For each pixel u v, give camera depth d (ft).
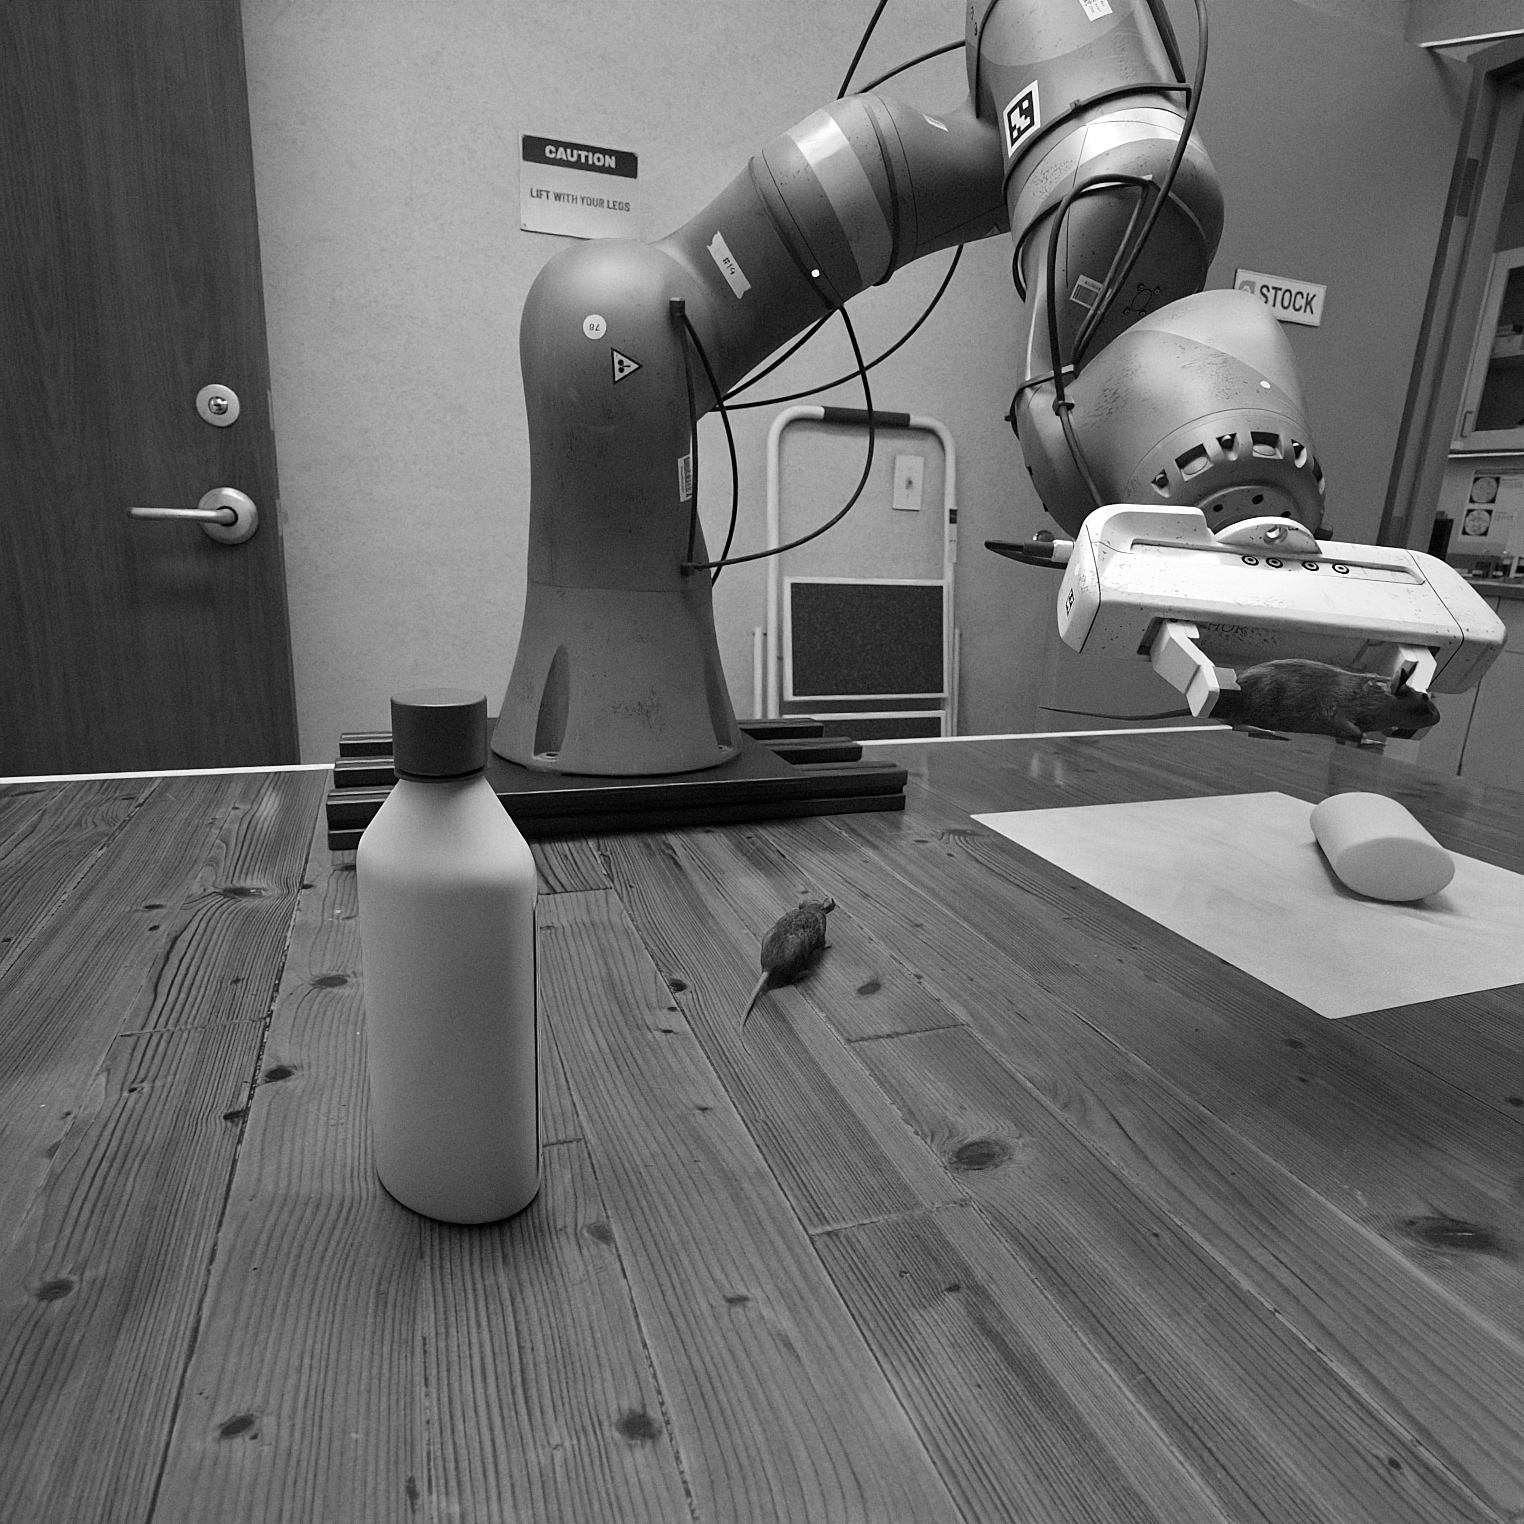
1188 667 1.423
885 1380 1.043
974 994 1.898
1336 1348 1.112
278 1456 0.930
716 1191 1.318
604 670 2.710
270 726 5.153
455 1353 1.050
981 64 2.404
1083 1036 1.762
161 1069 1.530
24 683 4.769
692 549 2.715
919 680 6.921
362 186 5.428
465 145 5.540
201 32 4.322
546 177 5.703
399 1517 0.880
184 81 4.349
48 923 2.009
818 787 2.933
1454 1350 1.117
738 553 6.692
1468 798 3.530
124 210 4.405
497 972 1.147
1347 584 1.517
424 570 6.054
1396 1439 1.003
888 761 3.124
